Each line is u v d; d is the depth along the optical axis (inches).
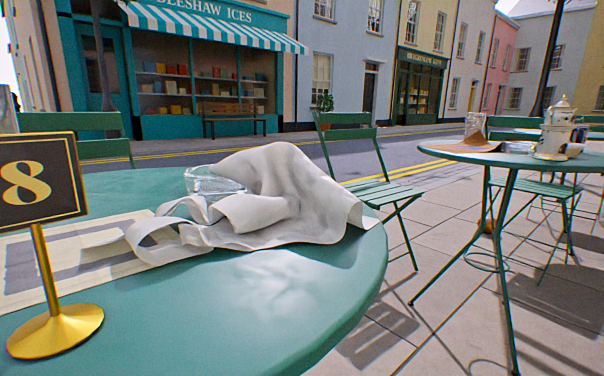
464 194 123.41
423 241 79.56
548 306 54.26
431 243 78.47
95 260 10.48
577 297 57.03
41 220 6.58
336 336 7.75
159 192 18.62
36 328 6.98
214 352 6.76
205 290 8.99
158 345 6.92
